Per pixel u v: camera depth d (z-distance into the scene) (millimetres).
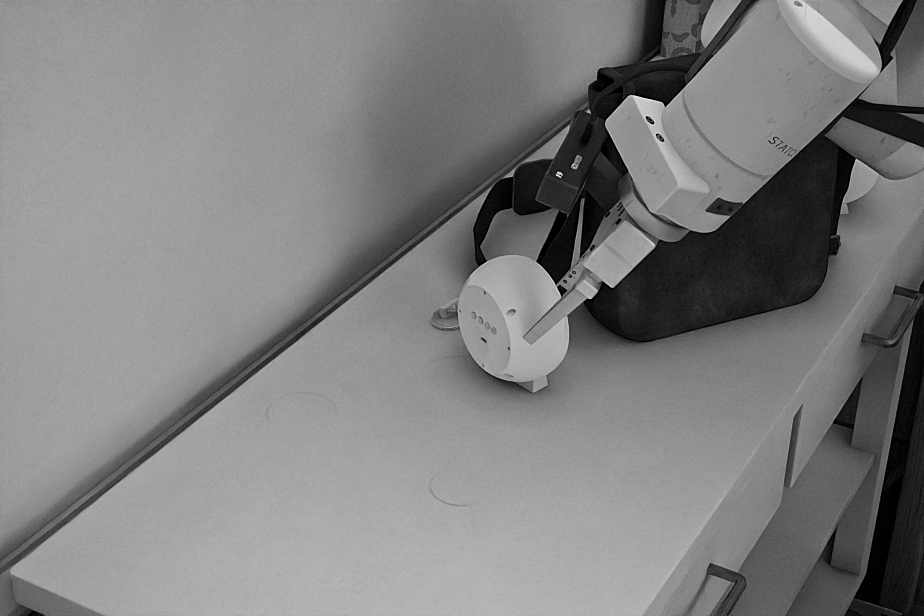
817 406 1587
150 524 1243
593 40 2021
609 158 1397
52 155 1173
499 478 1301
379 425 1364
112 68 1207
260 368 1503
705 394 1413
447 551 1219
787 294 1540
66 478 1293
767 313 1537
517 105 1870
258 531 1237
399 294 1560
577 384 1424
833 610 2195
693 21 2097
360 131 1563
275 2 1375
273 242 1475
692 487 1293
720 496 1283
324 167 1520
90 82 1189
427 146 1696
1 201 1138
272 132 1425
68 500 1303
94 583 1181
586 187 1270
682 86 1388
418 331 1500
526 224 1693
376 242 1653
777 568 1942
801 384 1430
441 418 1375
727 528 1386
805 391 1448
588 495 1282
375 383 1421
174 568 1197
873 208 1736
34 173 1161
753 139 1167
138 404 1354
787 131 1160
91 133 1206
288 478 1297
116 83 1216
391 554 1215
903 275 1817
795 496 2068
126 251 1283
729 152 1177
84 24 1166
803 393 1443
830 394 1628
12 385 1203
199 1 1280
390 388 1414
